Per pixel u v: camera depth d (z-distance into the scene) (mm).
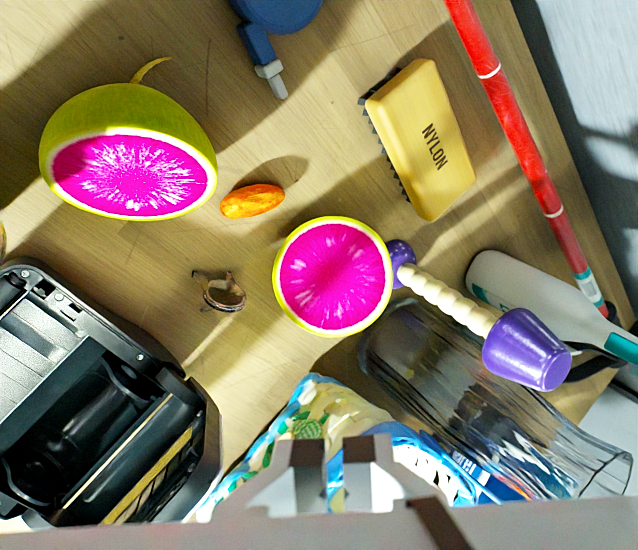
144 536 108
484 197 486
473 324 362
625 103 456
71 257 303
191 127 254
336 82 361
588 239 612
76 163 249
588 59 445
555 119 506
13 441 291
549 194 488
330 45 349
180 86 305
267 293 387
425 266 472
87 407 330
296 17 311
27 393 283
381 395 497
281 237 377
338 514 113
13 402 281
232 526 110
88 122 231
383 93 354
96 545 106
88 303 290
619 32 400
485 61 388
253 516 124
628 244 644
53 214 290
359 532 106
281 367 417
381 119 354
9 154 270
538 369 312
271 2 300
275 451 153
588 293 602
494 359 331
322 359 439
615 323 649
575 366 700
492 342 330
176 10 291
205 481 230
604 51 425
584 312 434
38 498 286
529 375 316
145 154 249
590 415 1103
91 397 330
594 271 645
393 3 365
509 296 462
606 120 490
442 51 403
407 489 132
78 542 107
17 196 278
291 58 337
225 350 382
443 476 422
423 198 396
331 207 393
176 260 339
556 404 706
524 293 453
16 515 296
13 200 277
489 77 398
